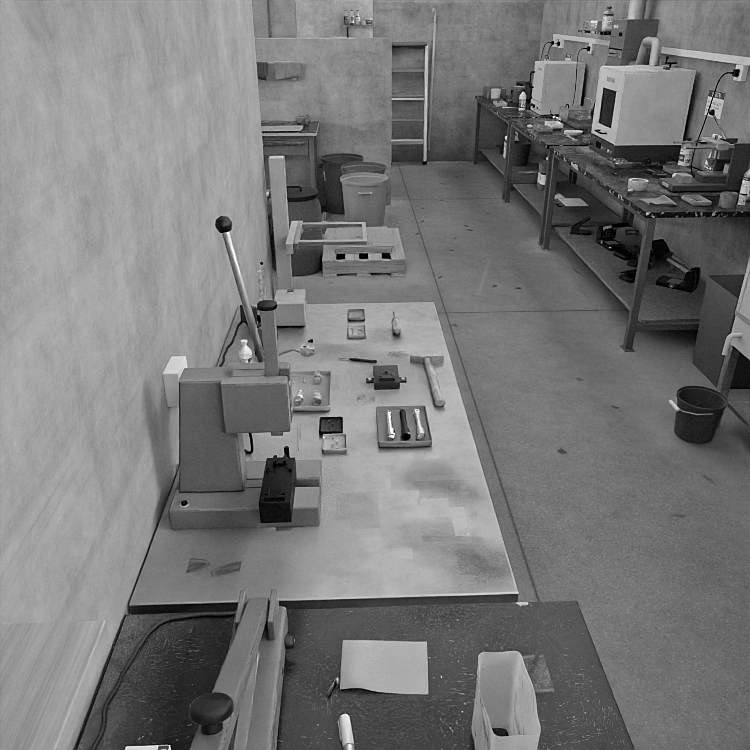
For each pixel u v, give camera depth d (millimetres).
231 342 2165
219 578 1277
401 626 1177
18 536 840
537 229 6126
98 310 1117
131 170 1299
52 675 482
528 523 2627
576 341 4063
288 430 1341
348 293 4753
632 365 3789
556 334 4151
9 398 825
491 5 8055
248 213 2754
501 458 3007
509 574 1285
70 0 1029
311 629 1172
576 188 6739
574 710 1036
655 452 3046
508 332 4177
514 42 8247
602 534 2572
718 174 3944
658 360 3843
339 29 11434
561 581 2361
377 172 5980
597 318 4365
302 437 1697
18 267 853
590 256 4889
